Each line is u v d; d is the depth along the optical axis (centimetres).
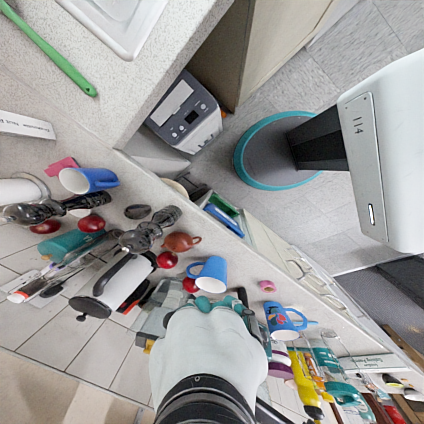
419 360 142.5
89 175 31.5
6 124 28.7
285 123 76.8
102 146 36.2
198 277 38.8
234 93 72.7
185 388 8.2
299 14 46.2
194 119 62.8
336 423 80.7
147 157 55.2
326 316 53.4
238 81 61.0
